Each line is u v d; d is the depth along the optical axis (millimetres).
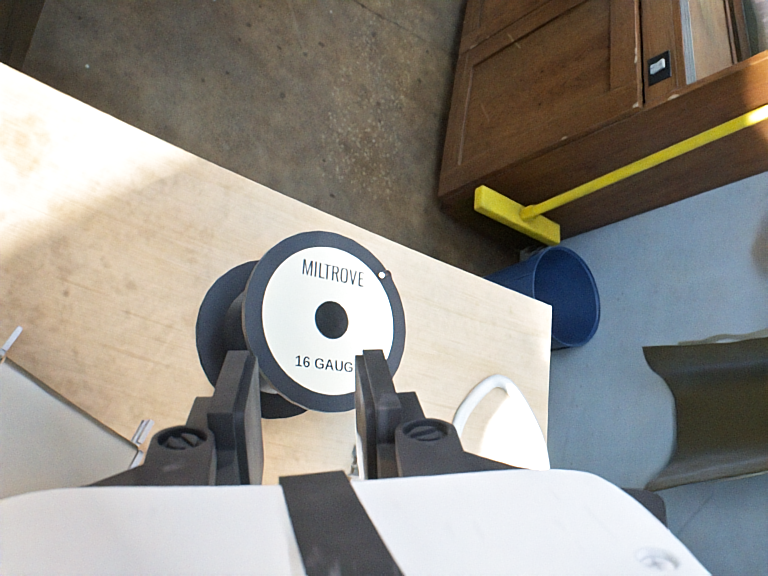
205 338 210
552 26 1611
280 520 72
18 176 171
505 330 337
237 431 114
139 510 69
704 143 1281
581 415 1589
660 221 1662
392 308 230
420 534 74
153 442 99
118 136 204
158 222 210
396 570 61
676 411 1409
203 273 219
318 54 1543
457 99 1759
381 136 1642
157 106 1174
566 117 1424
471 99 1726
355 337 214
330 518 72
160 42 1206
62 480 139
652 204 1661
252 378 134
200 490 78
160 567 57
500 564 69
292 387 190
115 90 1105
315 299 205
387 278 232
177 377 200
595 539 78
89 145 194
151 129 1153
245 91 1353
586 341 1584
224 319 218
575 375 1650
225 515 71
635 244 1687
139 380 189
